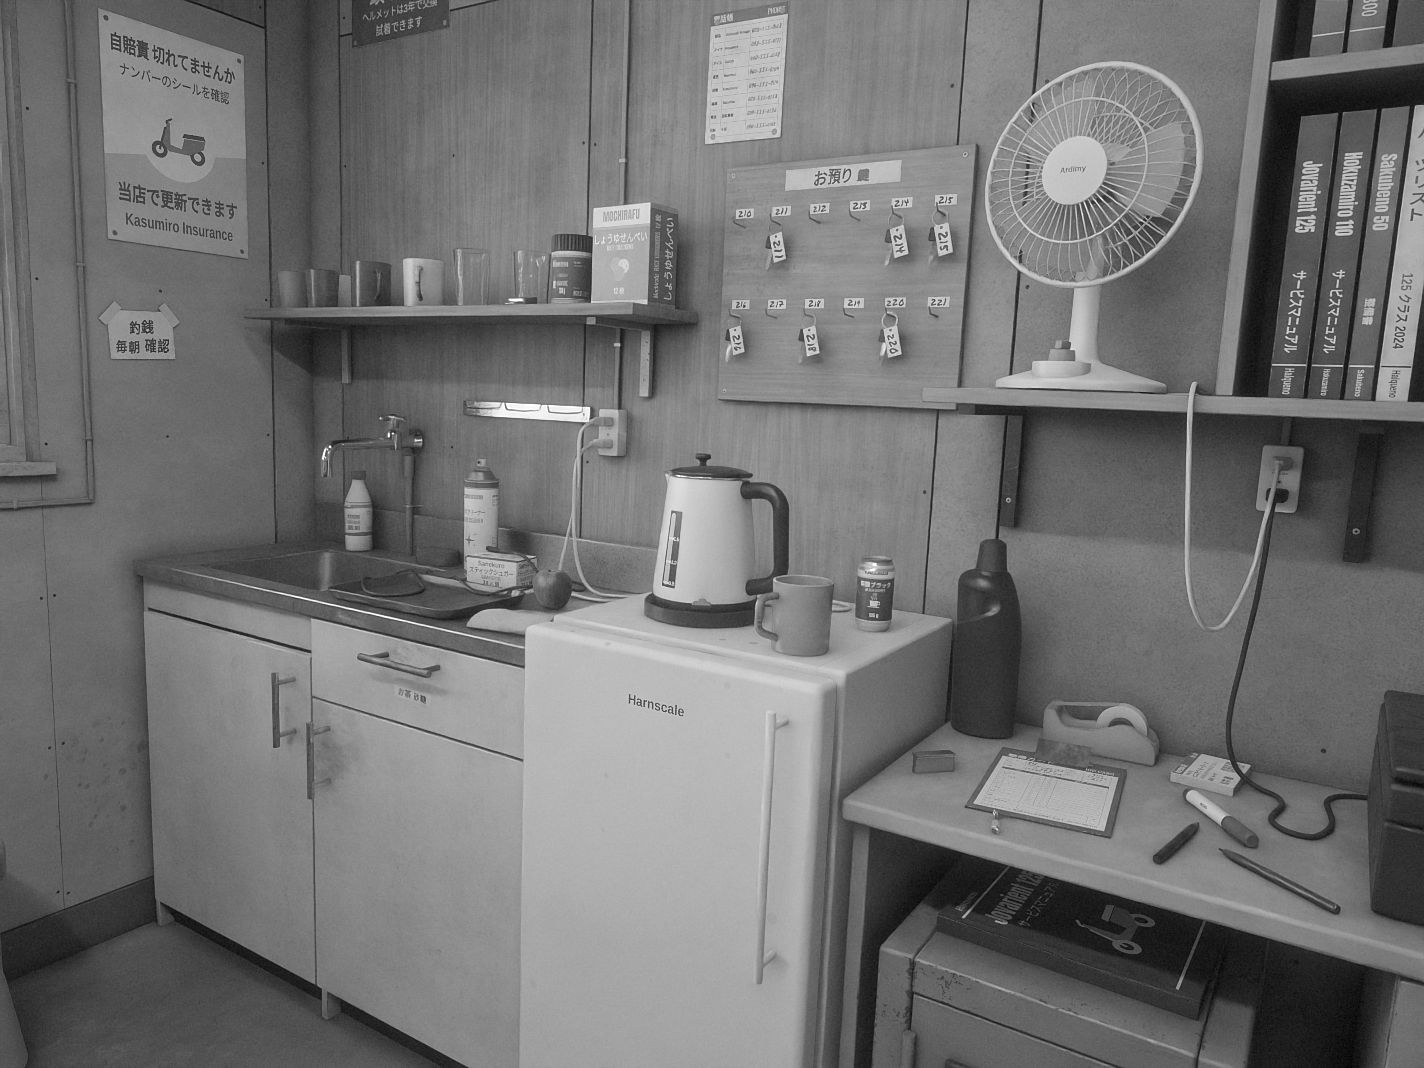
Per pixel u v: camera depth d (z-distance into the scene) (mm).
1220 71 1328
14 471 1856
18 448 1901
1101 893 1349
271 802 1879
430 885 1660
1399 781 976
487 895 1589
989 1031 1175
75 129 1889
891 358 1593
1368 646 1303
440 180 2100
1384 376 1061
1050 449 1493
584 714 1386
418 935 1689
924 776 1314
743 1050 1298
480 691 1552
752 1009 1284
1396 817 970
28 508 1900
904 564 1634
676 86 1775
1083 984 1174
